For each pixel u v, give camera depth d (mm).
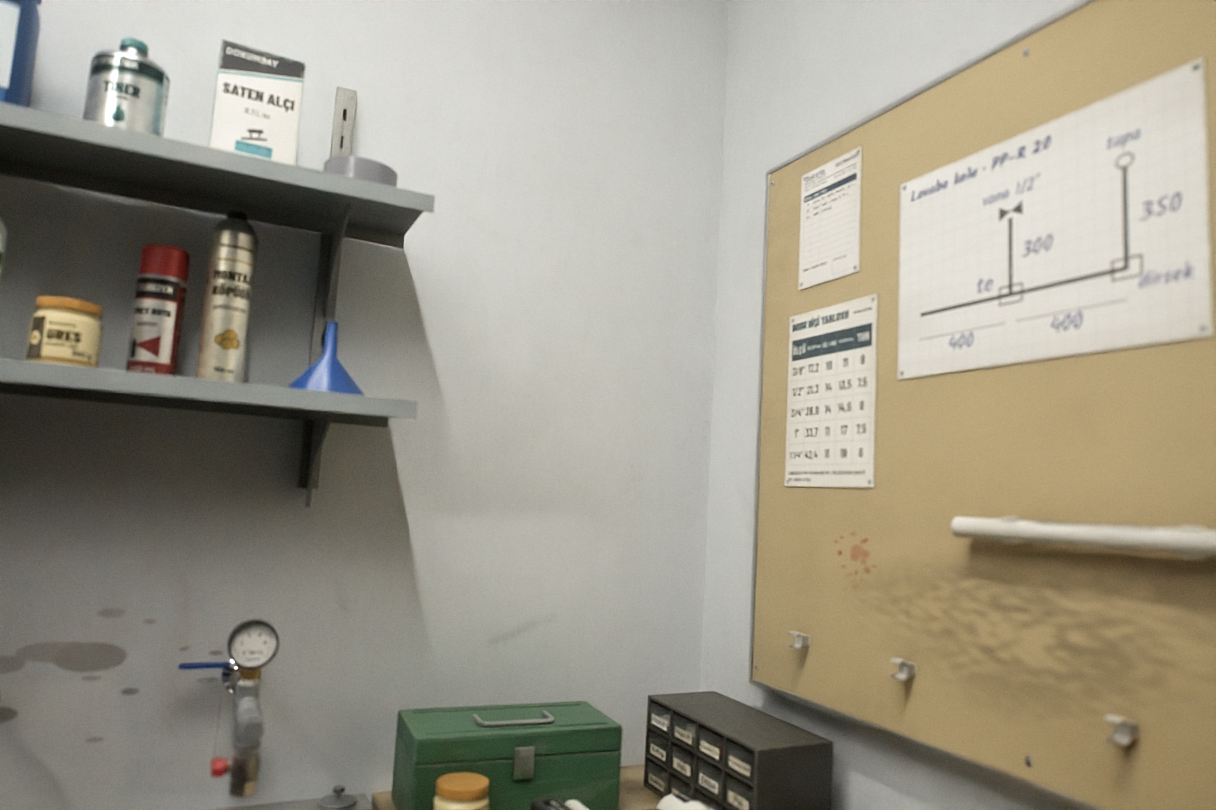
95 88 1131
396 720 1391
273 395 1123
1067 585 936
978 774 1068
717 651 1622
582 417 1592
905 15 1330
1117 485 896
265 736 1300
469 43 1550
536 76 1607
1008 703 988
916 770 1157
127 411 1251
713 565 1665
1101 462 915
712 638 1642
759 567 1452
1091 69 974
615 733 1329
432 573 1438
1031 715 959
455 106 1527
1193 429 832
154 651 1241
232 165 1123
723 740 1261
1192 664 811
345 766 1349
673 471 1674
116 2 1289
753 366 1610
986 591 1031
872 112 1377
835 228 1357
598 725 1331
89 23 1270
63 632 1192
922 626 1115
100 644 1211
